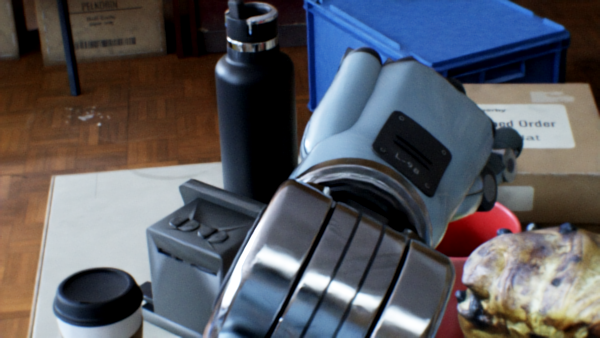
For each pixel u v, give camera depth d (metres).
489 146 0.577
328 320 0.388
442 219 0.519
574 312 0.810
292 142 1.127
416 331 0.389
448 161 0.540
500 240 0.865
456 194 0.539
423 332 0.389
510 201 1.053
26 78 3.473
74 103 3.305
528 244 0.856
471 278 0.853
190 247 0.960
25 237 2.678
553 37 2.743
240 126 1.101
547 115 1.138
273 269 0.389
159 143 3.066
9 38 3.569
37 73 3.503
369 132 0.528
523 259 0.845
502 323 0.847
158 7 3.513
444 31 2.802
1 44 3.575
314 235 0.395
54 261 1.133
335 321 0.388
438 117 0.557
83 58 3.552
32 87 3.414
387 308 0.389
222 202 1.006
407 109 0.548
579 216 1.053
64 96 3.350
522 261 0.844
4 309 2.430
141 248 1.147
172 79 3.424
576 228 0.875
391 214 0.474
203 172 1.279
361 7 2.965
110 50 3.552
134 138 3.098
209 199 1.016
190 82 3.400
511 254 0.852
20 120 3.222
